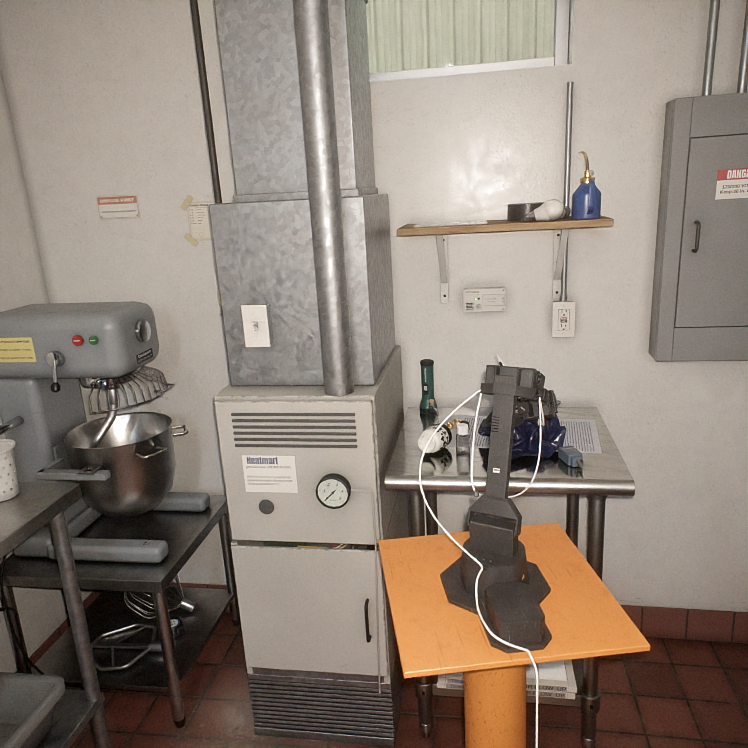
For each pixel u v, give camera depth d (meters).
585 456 1.772
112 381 1.998
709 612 2.313
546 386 2.179
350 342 1.684
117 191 2.221
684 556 2.274
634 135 1.923
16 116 2.202
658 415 2.147
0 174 2.152
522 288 2.099
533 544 1.445
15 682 1.789
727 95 1.772
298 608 1.875
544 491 1.648
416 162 2.040
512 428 1.258
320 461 1.738
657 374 2.110
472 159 2.012
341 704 1.968
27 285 2.268
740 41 1.818
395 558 1.420
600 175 1.968
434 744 1.979
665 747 1.932
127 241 2.267
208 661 2.384
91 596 2.613
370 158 1.942
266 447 1.752
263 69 1.681
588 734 1.898
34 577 1.993
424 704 1.960
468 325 2.161
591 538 1.727
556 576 1.326
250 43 1.668
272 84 1.688
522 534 1.488
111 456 1.979
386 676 1.895
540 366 2.163
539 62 1.997
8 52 2.146
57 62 2.129
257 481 1.786
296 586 1.854
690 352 1.977
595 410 2.116
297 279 1.712
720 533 2.229
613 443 1.848
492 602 1.168
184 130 2.126
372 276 1.745
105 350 1.899
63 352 1.920
